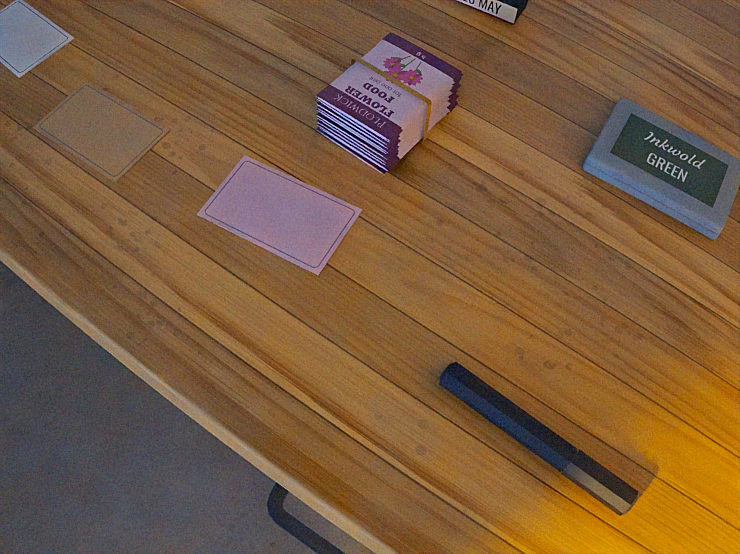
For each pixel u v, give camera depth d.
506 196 0.490
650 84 0.548
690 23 0.589
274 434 0.409
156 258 0.459
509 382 0.429
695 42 0.577
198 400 0.416
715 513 0.394
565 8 0.585
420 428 0.414
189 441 1.193
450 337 0.441
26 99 0.519
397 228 0.475
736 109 0.543
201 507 1.143
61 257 0.456
